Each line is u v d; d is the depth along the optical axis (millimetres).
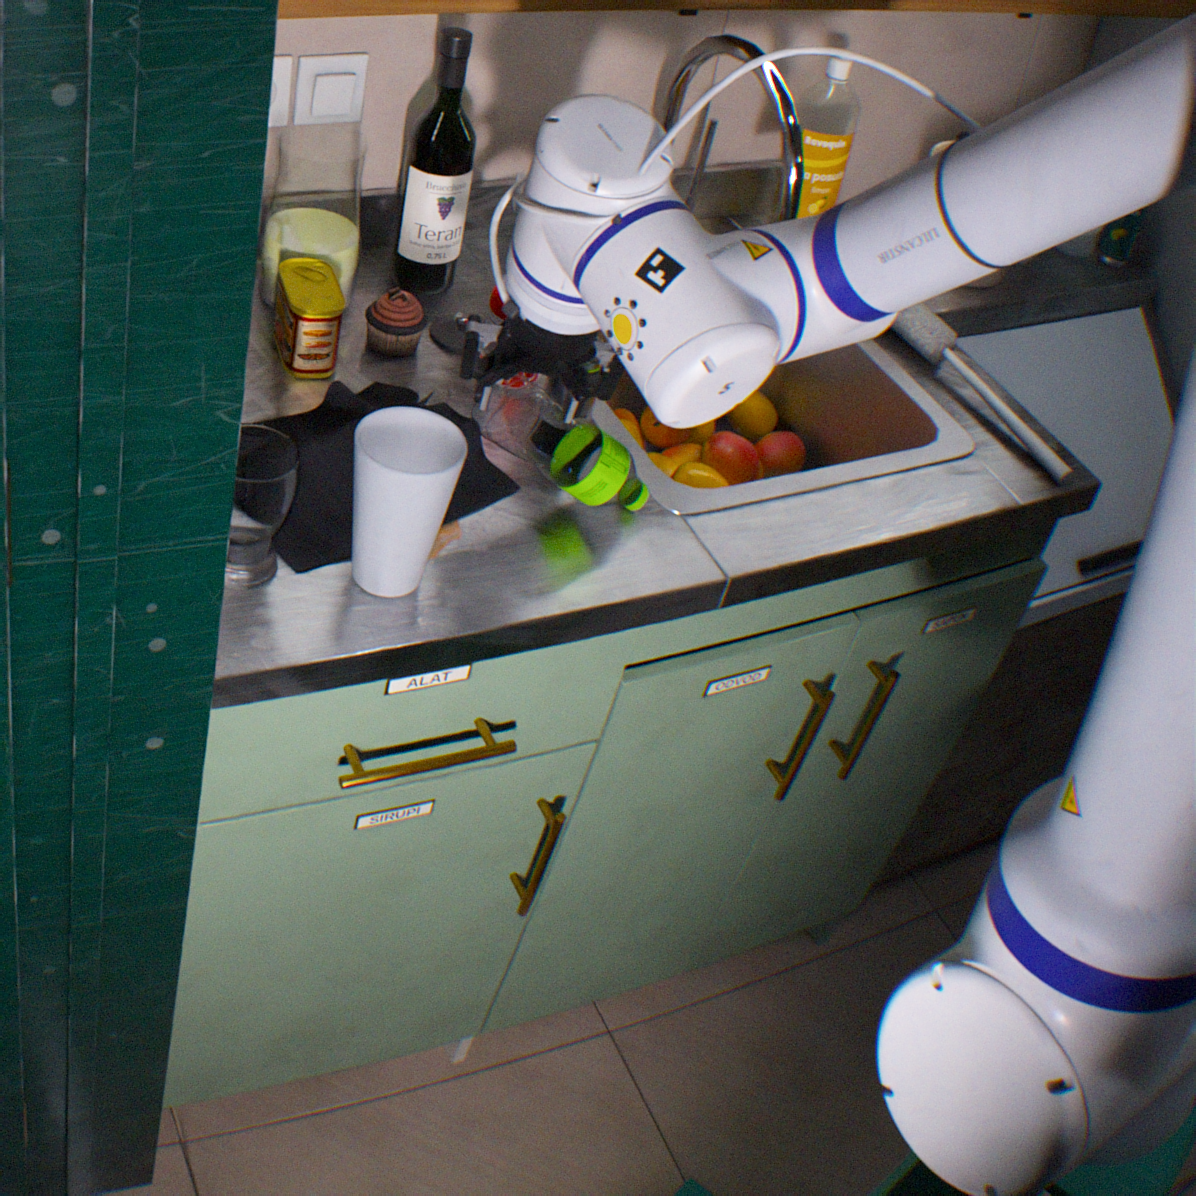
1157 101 656
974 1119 627
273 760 1243
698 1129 1610
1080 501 1360
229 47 819
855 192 1903
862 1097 1620
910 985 681
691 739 1401
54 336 893
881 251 881
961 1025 641
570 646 1260
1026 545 1432
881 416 1539
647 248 949
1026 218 767
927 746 1574
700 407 941
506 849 1420
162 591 1025
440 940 1492
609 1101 1660
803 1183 1519
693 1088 1665
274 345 1550
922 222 842
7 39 787
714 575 1248
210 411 950
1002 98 1884
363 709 1235
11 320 880
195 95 830
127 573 1009
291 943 1420
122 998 1309
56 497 959
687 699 1358
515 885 1439
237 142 852
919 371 1537
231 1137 1637
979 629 1462
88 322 885
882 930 1860
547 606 1216
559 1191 1550
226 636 1183
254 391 1478
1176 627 537
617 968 1654
